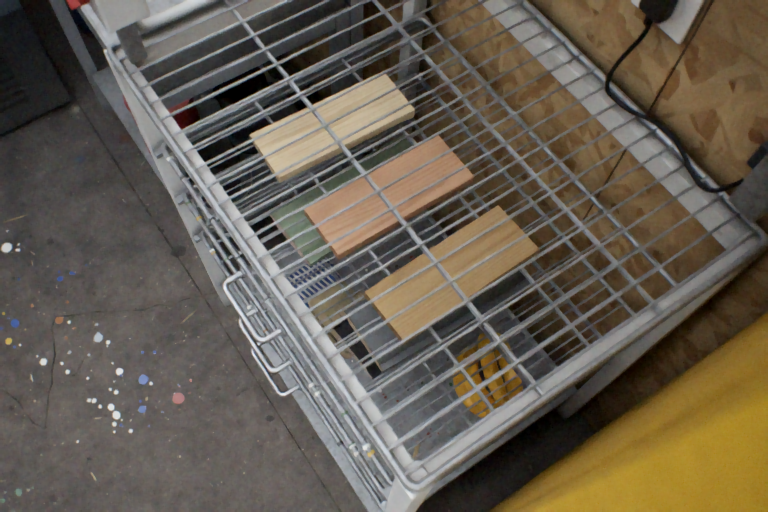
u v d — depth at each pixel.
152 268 1.805
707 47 0.805
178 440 1.623
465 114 1.371
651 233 1.078
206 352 1.714
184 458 1.607
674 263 1.069
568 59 0.983
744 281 0.959
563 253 1.343
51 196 1.888
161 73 1.135
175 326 1.740
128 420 1.640
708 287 0.828
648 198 1.040
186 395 1.668
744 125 0.820
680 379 0.789
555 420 1.664
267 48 0.964
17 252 1.815
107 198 1.889
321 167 1.476
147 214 1.872
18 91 1.859
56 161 1.935
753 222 0.866
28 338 1.718
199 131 1.161
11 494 1.562
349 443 1.086
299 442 1.628
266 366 1.135
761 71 0.758
